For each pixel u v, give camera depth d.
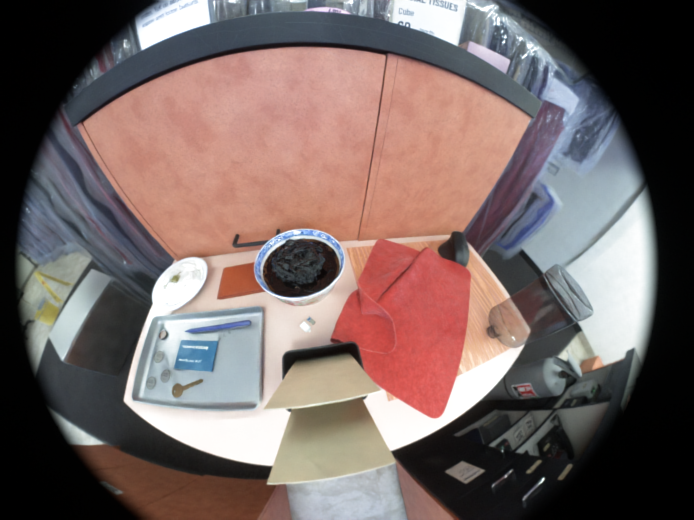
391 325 0.260
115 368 0.721
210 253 0.364
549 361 0.468
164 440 0.574
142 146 0.153
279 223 0.339
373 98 0.185
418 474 0.425
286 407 0.091
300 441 0.102
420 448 0.629
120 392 0.664
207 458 0.581
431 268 0.367
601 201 0.690
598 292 0.813
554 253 1.350
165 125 0.148
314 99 0.178
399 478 0.537
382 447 0.086
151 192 0.213
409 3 0.094
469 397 0.201
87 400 0.494
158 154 0.173
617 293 0.593
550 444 0.254
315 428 0.119
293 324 0.281
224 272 0.333
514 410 0.584
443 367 0.234
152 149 0.164
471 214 0.408
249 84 0.146
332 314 0.296
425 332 0.274
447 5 0.080
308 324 0.282
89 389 0.558
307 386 0.125
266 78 0.146
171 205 0.245
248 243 0.319
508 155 0.262
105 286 0.720
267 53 0.122
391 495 0.526
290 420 0.133
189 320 0.264
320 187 0.291
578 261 1.034
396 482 0.575
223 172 0.231
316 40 0.116
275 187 0.274
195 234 0.311
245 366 0.228
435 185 0.320
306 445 0.097
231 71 0.127
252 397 0.200
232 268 0.341
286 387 0.126
